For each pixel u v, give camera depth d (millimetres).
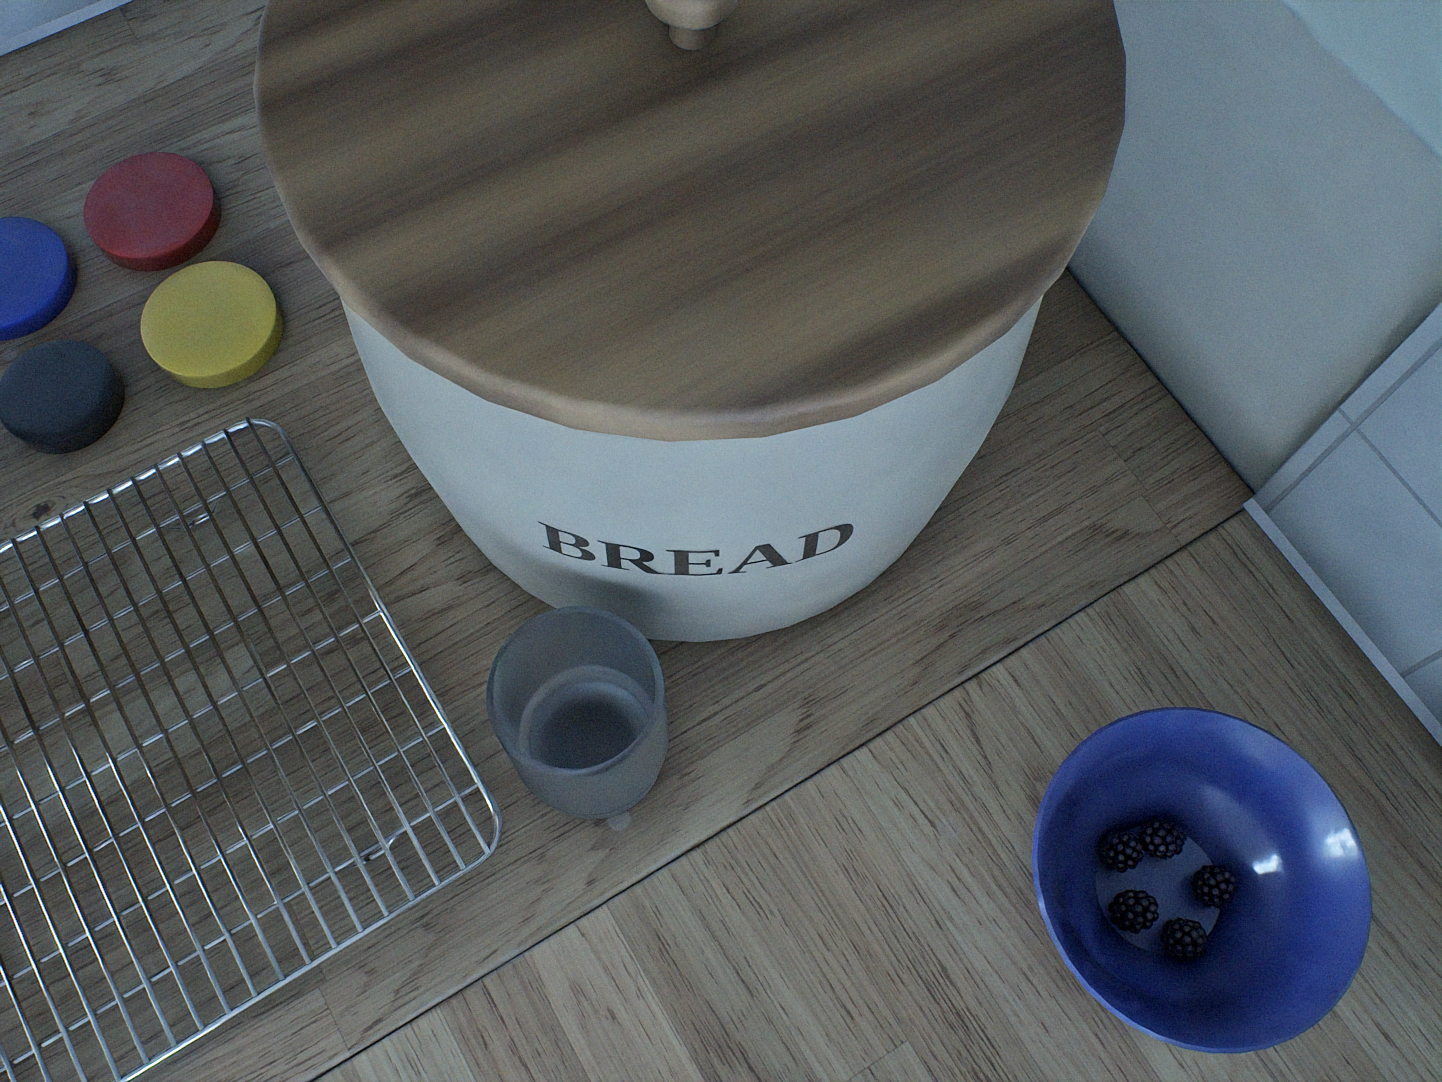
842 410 391
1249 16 507
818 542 495
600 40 435
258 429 663
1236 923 562
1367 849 587
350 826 586
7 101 742
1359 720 610
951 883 580
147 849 581
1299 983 522
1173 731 557
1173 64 558
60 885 575
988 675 617
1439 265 485
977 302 397
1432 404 510
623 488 443
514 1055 550
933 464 491
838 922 573
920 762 600
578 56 433
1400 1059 553
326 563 616
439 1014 556
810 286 399
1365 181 496
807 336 392
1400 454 540
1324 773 600
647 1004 559
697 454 418
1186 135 573
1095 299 701
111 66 753
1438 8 73
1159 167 600
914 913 574
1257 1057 553
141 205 700
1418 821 592
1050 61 434
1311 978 520
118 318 688
